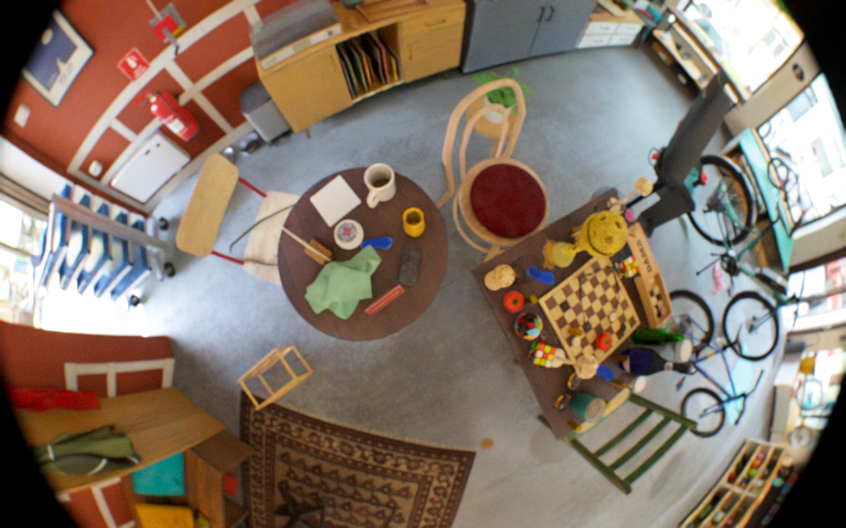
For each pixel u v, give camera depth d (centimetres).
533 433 138.5
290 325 152.7
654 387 139.8
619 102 185.7
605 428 136.3
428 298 82.3
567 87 186.6
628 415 137.0
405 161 171.9
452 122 83.3
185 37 82.3
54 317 144.6
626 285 82.1
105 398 71.8
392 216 87.3
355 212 87.7
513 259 84.3
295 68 113.8
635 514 113.9
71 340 56.9
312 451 136.5
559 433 72.9
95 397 60.2
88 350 68.5
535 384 76.7
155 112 97.7
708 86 55.3
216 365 146.7
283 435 138.2
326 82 133.7
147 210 166.4
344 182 89.5
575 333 73.9
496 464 134.9
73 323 145.9
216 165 86.9
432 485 132.2
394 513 123.0
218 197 91.9
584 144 175.3
